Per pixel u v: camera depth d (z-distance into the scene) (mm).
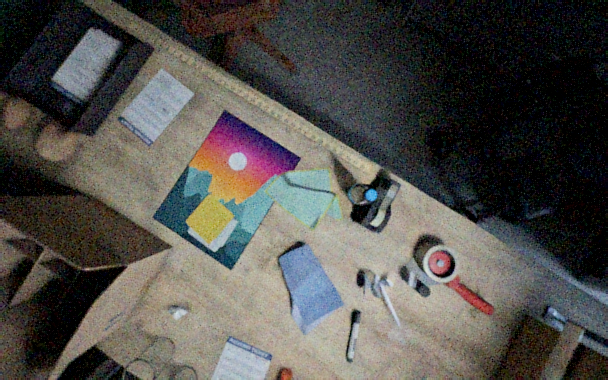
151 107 680
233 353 617
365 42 1651
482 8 1265
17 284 548
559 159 1572
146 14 1672
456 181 1559
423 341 621
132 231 603
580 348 498
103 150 669
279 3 1672
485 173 1564
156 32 702
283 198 655
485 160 1339
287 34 1657
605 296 1490
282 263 629
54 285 576
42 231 412
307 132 668
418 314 627
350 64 1636
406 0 1680
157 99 682
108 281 557
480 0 1237
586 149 1435
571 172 1556
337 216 643
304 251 617
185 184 659
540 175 1105
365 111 1604
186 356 618
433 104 1608
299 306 609
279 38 1654
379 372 614
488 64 1621
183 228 648
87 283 521
